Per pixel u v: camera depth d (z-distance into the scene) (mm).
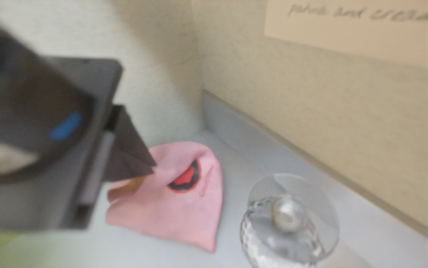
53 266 252
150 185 192
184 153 227
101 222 288
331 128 187
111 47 235
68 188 82
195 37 302
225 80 300
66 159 89
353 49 139
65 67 112
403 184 160
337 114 175
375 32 125
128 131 138
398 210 171
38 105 71
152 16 246
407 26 113
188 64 321
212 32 264
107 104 103
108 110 104
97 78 108
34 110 70
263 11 183
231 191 306
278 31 180
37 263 257
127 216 252
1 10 171
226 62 274
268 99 241
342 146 187
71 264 251
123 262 245
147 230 250
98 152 98
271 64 208
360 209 190
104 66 112
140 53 261
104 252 257
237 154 362
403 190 163
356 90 151
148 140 353
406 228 162
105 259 250
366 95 148
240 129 310
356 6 126
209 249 230
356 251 228
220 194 244
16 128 67
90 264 248
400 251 179
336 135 187
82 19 205
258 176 322
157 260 243
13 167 75
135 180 278
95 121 96
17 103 65
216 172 259
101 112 99
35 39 192
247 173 328
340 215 218
